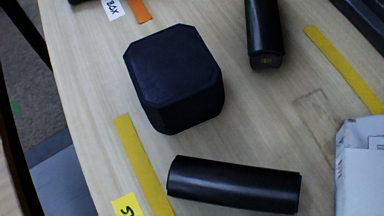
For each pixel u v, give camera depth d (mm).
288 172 180
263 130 215
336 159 194
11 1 574
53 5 307
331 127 210
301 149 205
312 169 198
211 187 178
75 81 255
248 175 179
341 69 230
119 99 241
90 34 278
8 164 239
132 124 229
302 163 201
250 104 226
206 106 206
